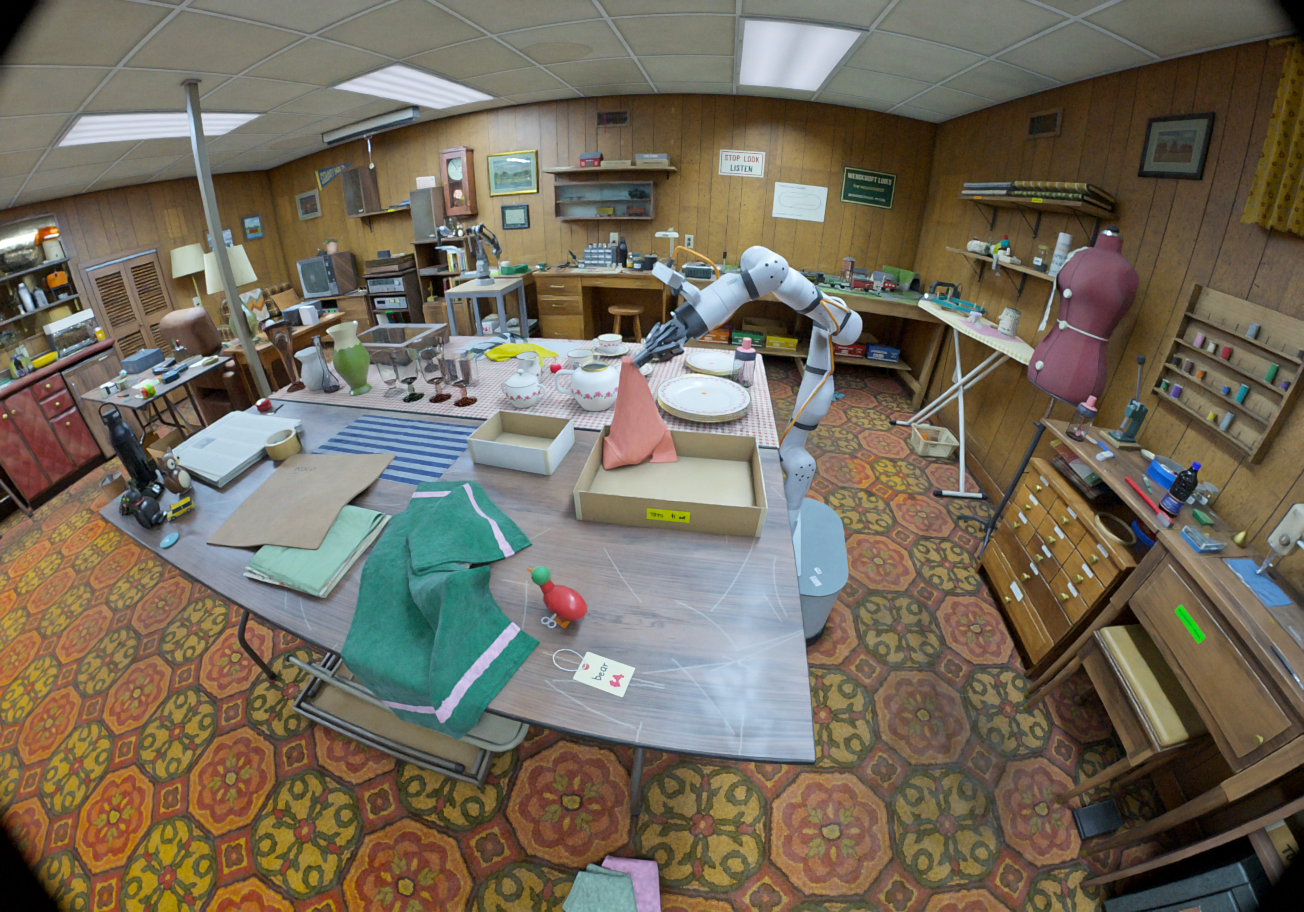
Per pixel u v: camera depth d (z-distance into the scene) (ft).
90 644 2.726
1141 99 2.568
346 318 11.934
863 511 6.171
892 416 9.056
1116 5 1.754
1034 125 4.769
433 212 10.451
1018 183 4.727
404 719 1.685
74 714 1.971
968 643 4.017
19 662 2.004
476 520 2.213
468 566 2.006
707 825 2.680
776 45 5.322
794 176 9.508
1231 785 0.940
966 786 2.666
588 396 3.486
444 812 2.591
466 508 2.291
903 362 10.344
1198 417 2.435
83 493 5.142
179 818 1.765
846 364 11.905
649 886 2.195
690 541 2.329
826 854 2.394
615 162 9.438
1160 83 2.228
